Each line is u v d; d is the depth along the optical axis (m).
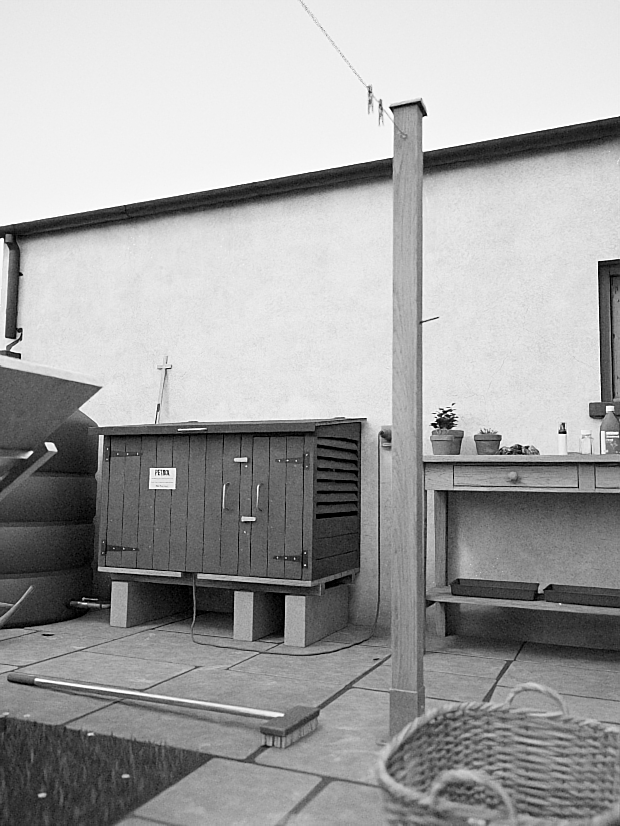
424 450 3.651
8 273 4.823
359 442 3.749
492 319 3.578
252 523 3.260
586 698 2.466
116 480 3.582
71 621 3.693
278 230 4.110
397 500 2.060
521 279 3.541
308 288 4.002
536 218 3.540
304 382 3.956
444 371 3.652
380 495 3.723
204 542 3.349
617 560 3.254
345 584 3.647
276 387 4.020
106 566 3.572
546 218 3.520
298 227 4.060
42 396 1.889
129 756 1.882
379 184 3.888
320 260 3.989
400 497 2.058
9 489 2.098
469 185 3.690
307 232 4.039
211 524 3.344
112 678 2.622
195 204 4.251
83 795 1.647
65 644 3.166
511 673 2.779
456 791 1.519
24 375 1.765
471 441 3.562
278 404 4.008
